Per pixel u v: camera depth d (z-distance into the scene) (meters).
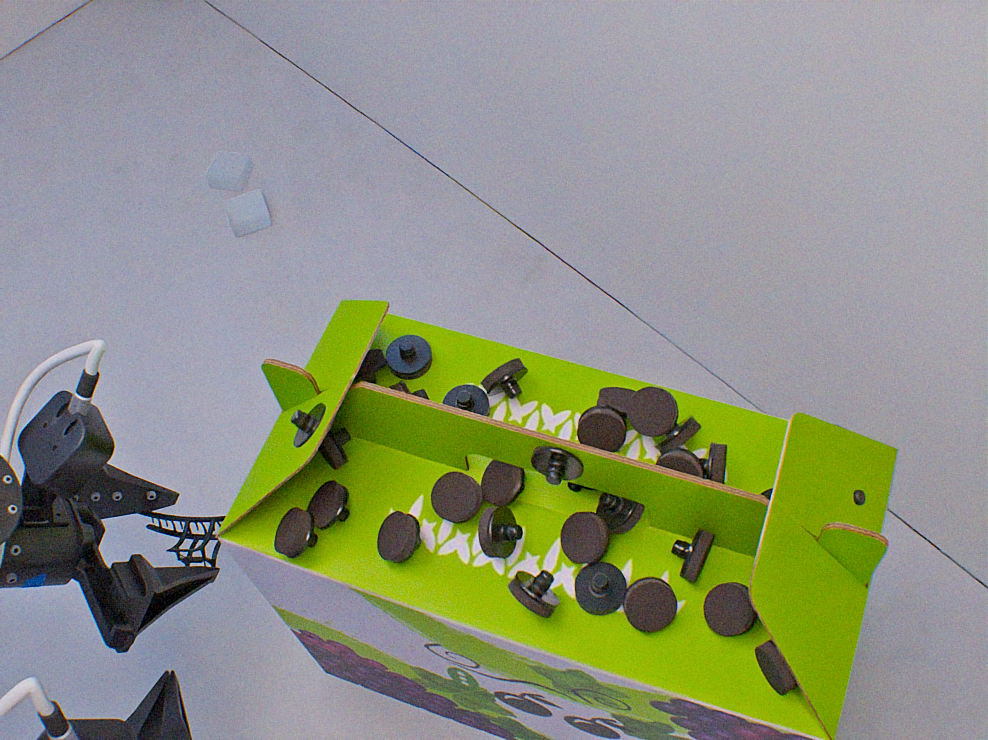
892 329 0.627
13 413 0.578
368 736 0.712
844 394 0.714
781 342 0.735
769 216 0.652
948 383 0.616
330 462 0.537
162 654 0.757
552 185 0.844
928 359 0.617
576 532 0.497
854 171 0.564
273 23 1.066
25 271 0.977
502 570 0.505
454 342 0.579
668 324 0.847
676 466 0.504
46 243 0.994
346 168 1.004
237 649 0.755
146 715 0.557
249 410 0.866
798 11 0.518
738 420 0.536
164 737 0.541
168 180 1.022
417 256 0.936
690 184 0.696
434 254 0.936
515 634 0.487
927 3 0.451
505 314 0.893
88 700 0.742
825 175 0.585
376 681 0.692
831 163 0.575
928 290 0.578
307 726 0.719
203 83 1.096
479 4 0.746
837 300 0.652
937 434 0.658
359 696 0.728
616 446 0.525
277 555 0.520
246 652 0.753
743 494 0.449
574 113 0.748
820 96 0.547
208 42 1.134
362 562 0.514
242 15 1.118
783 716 0.453
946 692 0.685
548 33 0.705
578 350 0.866
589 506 0.517
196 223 0.986
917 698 0.685
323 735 0.715
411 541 0.498
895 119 0.515
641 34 0.630
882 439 0.712
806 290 0.672
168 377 0.892
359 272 0.933
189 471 0.840
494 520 0.493
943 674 0.692
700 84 0.618
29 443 0.576
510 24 0.733
